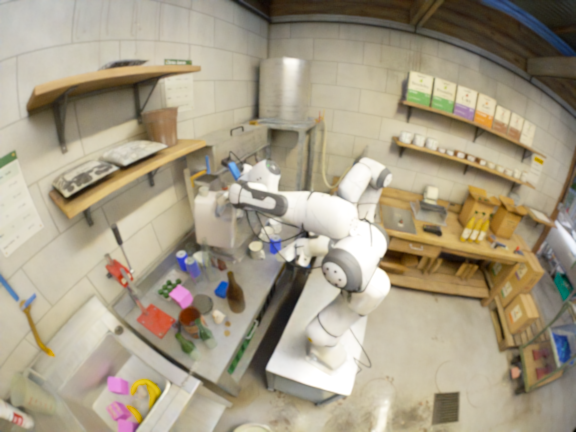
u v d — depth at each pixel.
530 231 1.353
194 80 1.013
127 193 0.804
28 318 0.268
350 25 1.325
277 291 1.732
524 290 1.055
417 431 0.660
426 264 1.822
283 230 1.517
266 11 1.419
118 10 0.420
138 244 0.910
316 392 0.959
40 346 0.229
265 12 1.412
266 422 0.895
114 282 0.769
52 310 0.425
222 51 1.136
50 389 0.240
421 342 1.343
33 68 0.233
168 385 0.496
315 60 1.603
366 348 1.388
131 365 0.677
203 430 0.699
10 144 0.247
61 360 0.386
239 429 0.746
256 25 1.370
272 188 0.724
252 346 1.283
